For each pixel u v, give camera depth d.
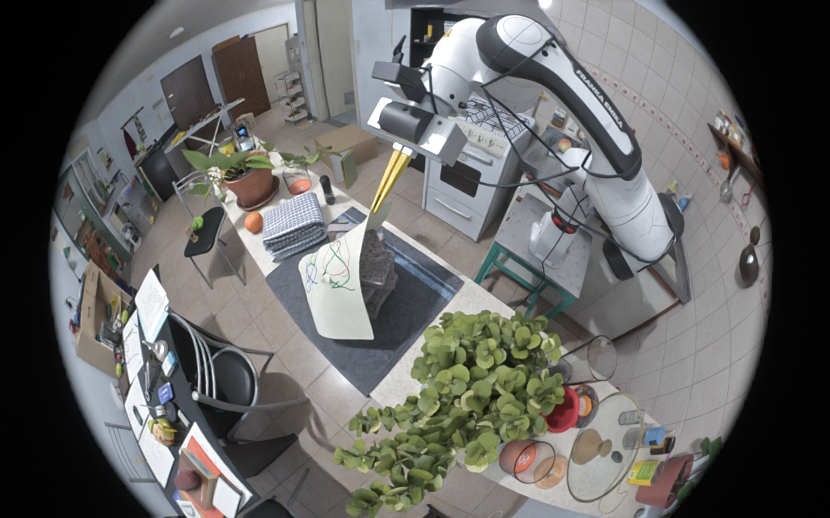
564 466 0.256
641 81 0.499
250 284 1.457
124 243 1.380
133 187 1.416
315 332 0.442
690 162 0.500
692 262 0.536
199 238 1.115
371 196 1.961
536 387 0.238
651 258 0.215
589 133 0.174
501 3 0.561
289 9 2.312
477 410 0.225
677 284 0.535
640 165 0.160
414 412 0.261
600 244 0.849
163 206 2.061
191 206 1.986
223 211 1.271
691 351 0.349
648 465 0.148
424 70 0.243
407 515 0.703
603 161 0.188
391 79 0.197
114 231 1.132
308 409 1.043
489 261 0.863
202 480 0.216
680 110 0.372
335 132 2.182
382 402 0.379
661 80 0.365
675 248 0.664
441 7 0.829
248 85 2.860
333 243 0.377
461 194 1.479
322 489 0.765
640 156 0.155
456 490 0.800
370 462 0.203
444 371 0.265
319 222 0.524
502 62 0.165
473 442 0.185
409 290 0.505
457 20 0.983
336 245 0.365
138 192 1.546
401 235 0.594
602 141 0.166
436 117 0.263
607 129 0.156
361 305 0.359
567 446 0.300
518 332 0.283
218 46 1.700
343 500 0.738
